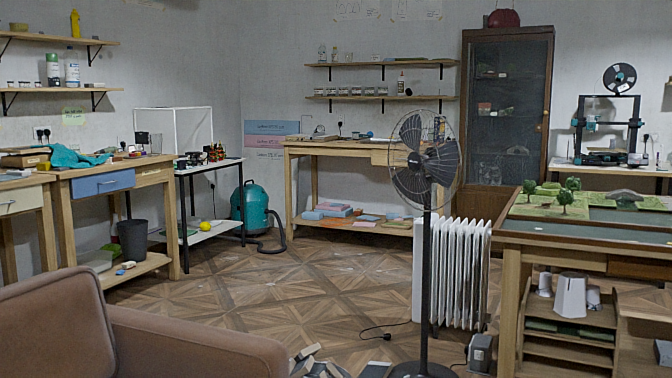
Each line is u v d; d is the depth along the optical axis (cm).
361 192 480.4
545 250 189.9
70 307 142.3
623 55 378.9
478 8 413.8
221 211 501.2
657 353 208.2
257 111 511.5
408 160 215.1
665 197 243.4
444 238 267.7
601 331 195.1
